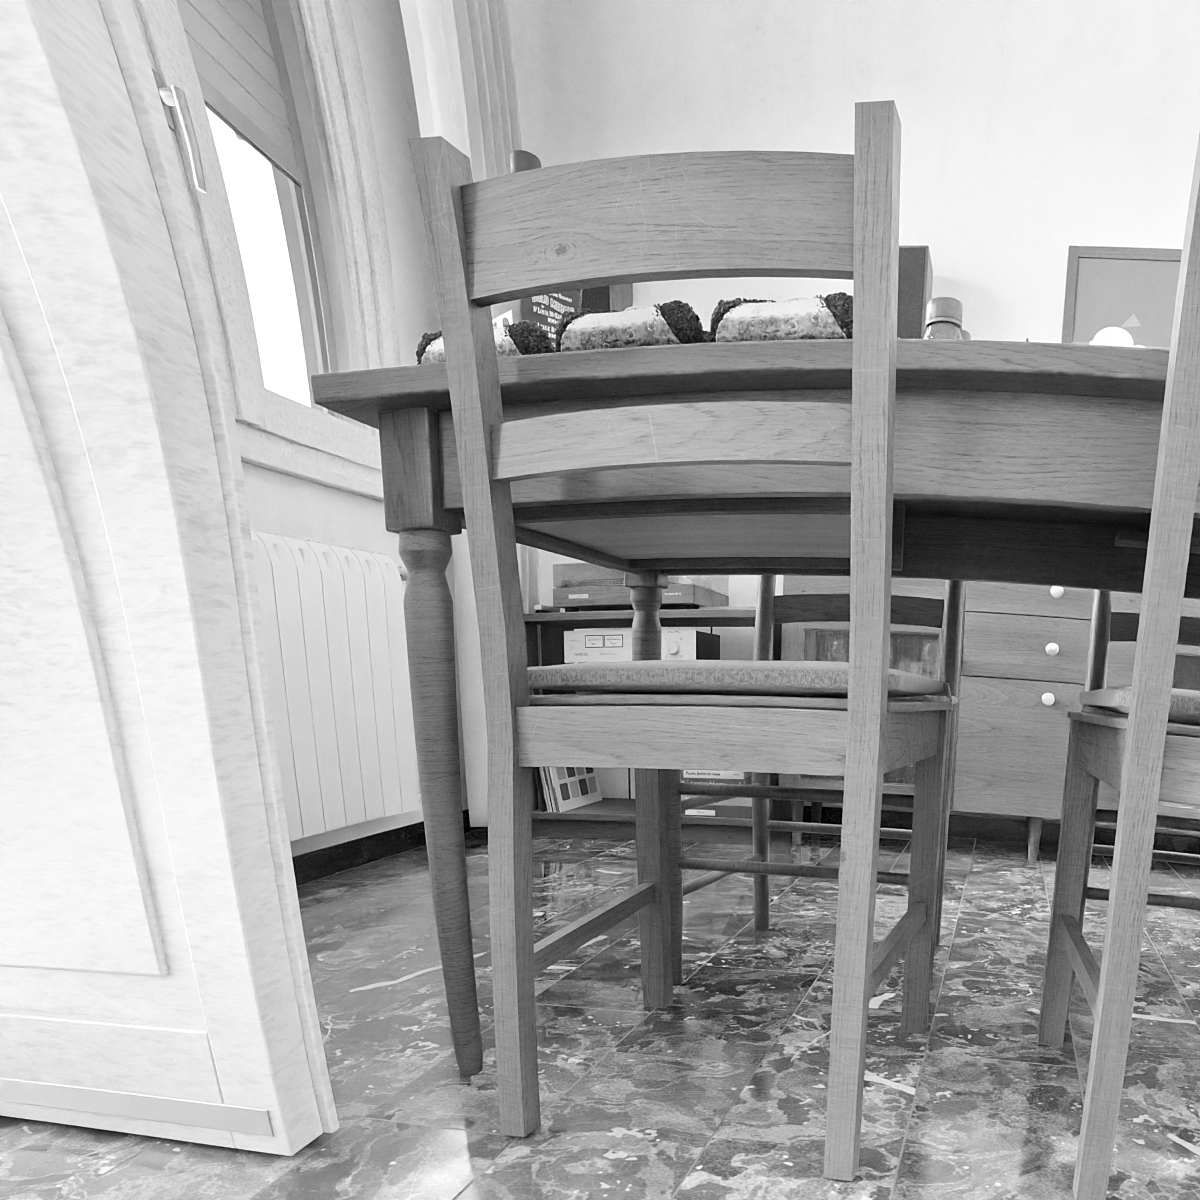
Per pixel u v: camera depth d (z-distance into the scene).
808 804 3.003
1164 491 0.638
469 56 1.842
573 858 2.400
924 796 1.151
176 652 0.669
